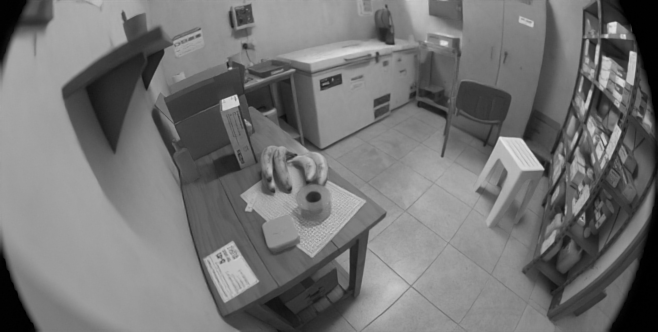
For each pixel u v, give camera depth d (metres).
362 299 1.023
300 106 2.066
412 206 1.499
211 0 1.444
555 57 1.051
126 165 0.309
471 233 1.216
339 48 2.022
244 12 1.620
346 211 0.585
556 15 0.783
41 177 0.062
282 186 0.685
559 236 0.586
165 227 0.392
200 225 0.579
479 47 1.550
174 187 0.648
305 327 0.916
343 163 1.965
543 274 0.749
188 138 0.795
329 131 2.065
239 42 1.839
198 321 0.264
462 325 0.752
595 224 0.397
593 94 0.510
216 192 0.690
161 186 0.502
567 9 0.608
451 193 1.531
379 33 2.329
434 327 0.799
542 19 0.813
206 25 1.551
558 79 1.125
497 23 1.247
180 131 0.760
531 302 0.651
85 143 0.169
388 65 2.140
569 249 0.571
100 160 0.206
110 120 0.239
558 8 0.710
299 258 0.487
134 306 0.135
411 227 1.360
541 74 1.305
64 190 0.099
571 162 0.867
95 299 0.079
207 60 1.733
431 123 2.371
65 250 0.070
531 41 1.034
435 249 1.192
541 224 1.055
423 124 2.366
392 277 1.104
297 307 0.817
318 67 1.665
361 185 1.730
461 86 1.383
